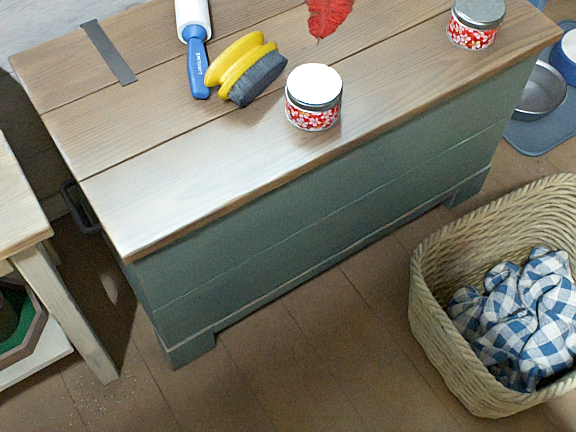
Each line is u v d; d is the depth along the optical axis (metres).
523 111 1.463
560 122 1.522
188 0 0.968
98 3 1.038
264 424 1.143
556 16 1.724
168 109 0.922
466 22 0.958
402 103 0.935
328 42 0.999
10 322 0.988
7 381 0.975
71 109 0.919
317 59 0.980
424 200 1.275
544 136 1.498
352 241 1.222
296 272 1.180
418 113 0.949
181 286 0.968
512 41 1.007
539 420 1.155
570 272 1.281
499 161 1.463
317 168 0.934
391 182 1.120
